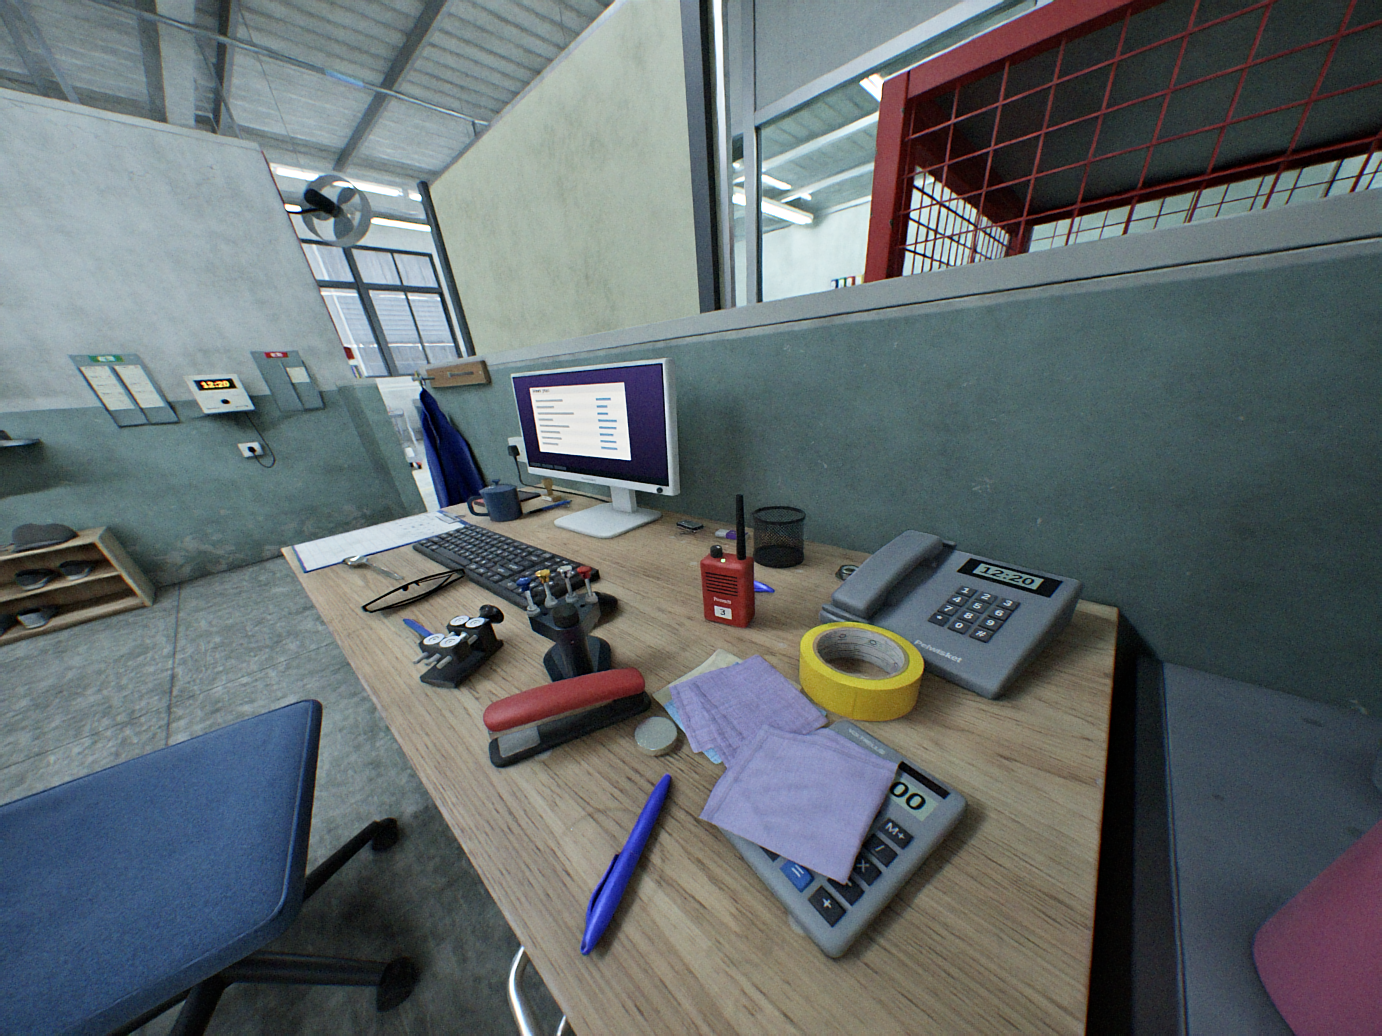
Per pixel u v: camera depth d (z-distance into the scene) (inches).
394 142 240.05
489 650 20.20
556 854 11.72
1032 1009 8.34
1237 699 17.79
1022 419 20.23
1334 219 13.26
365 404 98.76
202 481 95.34
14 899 20.19
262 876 20.50
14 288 73.84
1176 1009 9.78
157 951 18.01
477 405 58.45
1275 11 19.93
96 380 81.21
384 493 119.84
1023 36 19.18
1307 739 15.86
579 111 35.82
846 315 23.51
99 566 85.26
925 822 11.22
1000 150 31.95
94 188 76.79
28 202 72.75
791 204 337.95
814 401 26.63
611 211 37.68
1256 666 18.30
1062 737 14.01
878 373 23.58
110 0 74.25
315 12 154.76
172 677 62.54
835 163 307.15
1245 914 11.27
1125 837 13.85
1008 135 29.75
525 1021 11.23
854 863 10.45
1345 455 14.80
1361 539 15.26
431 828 38.13
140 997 16.86
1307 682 17.50
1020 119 27.75
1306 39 22.08
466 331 62.38
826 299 23.84
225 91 182.41
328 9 153.97
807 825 11.19
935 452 23.25
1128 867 12.79
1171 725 16.85
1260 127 31.51
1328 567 15.99
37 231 74.00
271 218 92.62
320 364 104.27
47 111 71.89
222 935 18.48
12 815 24.61
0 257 72.25
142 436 87.78
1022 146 31.58
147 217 81.50
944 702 15.76
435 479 65.23
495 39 173.18
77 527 84.94
